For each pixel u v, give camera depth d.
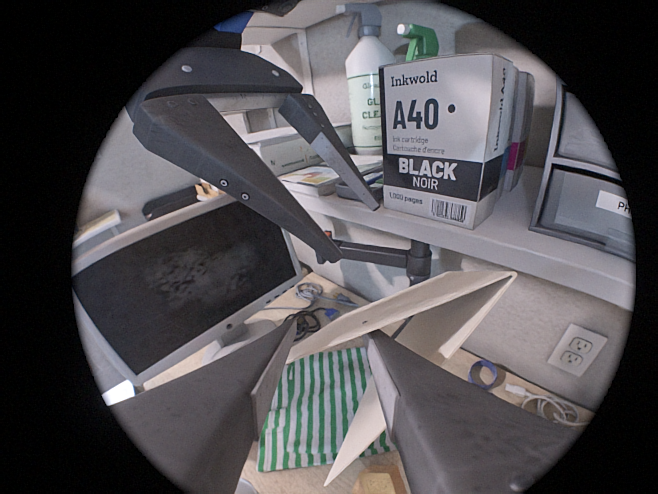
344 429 0.439
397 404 0.062
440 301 0.096
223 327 0.572
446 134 0.157
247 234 0.563
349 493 0.356
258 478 0.381
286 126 0.633
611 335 0.334
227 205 0.512
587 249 0.143
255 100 0.148
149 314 0.447
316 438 0.429
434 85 0.145
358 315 0.193
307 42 0.455
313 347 0.121
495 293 0.095
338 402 0.482
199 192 0.994
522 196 0.226
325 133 0.182
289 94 0.172
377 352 0.090
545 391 0.452
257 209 0.119
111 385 1.187
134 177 1.018
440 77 0.140
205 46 0.124
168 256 0.451
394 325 0.650
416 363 0.080
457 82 0.135
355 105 0.359
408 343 0.188
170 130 0.088
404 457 0.053
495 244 0.163
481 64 0.120
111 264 0.379
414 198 0.200
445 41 0.307
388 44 0.362
